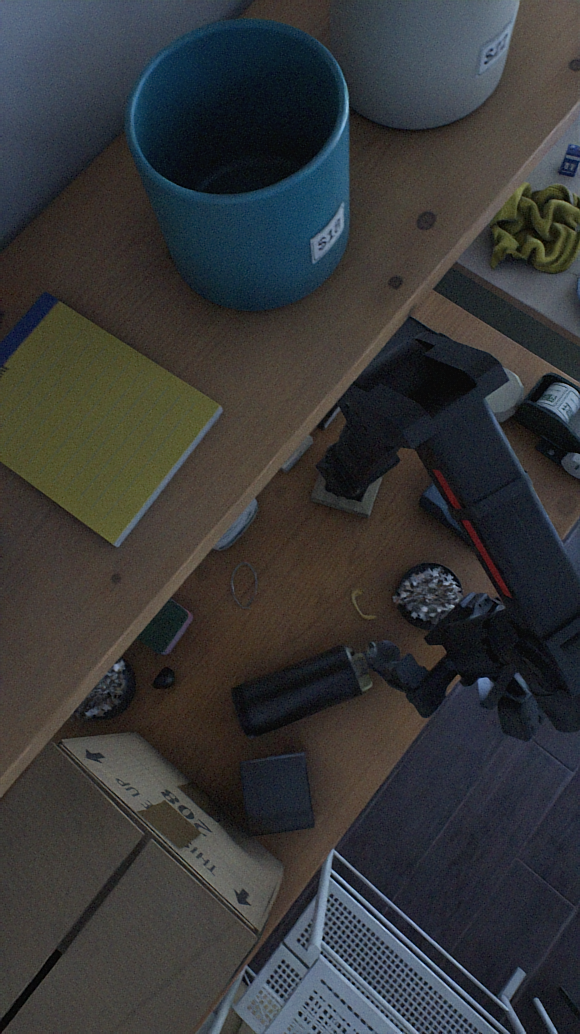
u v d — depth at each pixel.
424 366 0.508
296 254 0.363
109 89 0.440
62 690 0.354
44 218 0.439
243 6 0.488
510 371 0.913
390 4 0.358
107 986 0.552
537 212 1.010
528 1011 1.495
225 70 0.369
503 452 0.473
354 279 0.407
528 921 1.543
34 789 0.601
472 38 0.376
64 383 0.395
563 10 0.450
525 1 0.455
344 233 0.392
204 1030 1.373
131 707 0.861
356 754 0.823
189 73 0.362
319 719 0.838
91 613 0.364
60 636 0.362
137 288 0.418
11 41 0.371
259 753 0.833
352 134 0.437
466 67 0.393
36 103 0.405
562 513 0.884
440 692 0.662
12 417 0.392
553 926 1.536
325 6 0.469
